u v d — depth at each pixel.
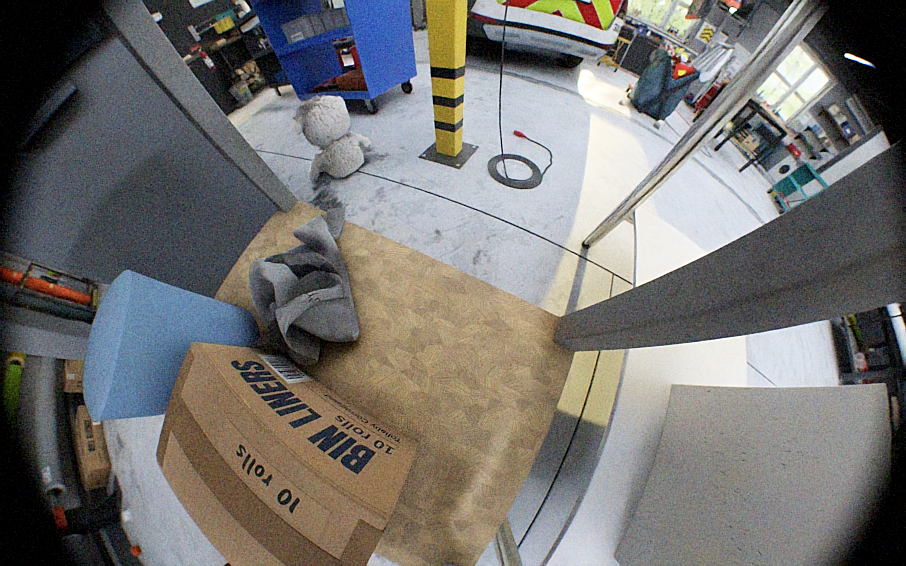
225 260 0.389
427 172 0.734
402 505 0.187
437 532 0.174
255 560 0.056
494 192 0.700
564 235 0.640
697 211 0.782
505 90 1.135
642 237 0.375
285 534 0.072
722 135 2.052
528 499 0.365
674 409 0.231
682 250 0.372
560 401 0.456
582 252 0.619
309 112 0.447
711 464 0.128
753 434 0.096
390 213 0.653
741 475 0.085
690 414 0.198
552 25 0.896
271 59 1.008
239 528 0.066
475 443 0.221
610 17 0.737
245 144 0.204
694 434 0.175
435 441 0.221
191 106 0.102
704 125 0.173
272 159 0.821
